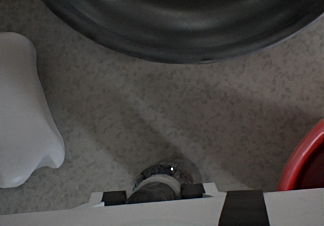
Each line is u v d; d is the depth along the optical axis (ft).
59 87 1.114
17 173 0.902
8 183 0.899
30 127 0.935
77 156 1.109
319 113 1.050
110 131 1.101
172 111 1.085
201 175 1.078
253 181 1.066
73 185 1.110
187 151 1.081
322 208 0.591
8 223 0.624
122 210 0.634
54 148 0.971
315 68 1.051
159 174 0.866
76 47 1.109
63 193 1.113
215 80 1.075
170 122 1.086
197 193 0.771
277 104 1.060
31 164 0.920
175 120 1.084
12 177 0.898
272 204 0.614
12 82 0.937
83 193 1.108
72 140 1.110
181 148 1.083
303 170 1.021
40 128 0.948
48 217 0.632
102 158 1.103
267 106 1.062
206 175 1.077
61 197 1.113
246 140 1.067
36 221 0.623
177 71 1.084
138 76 1.093
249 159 1.067
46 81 1.117
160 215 0.610
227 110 1.072
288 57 1.057
